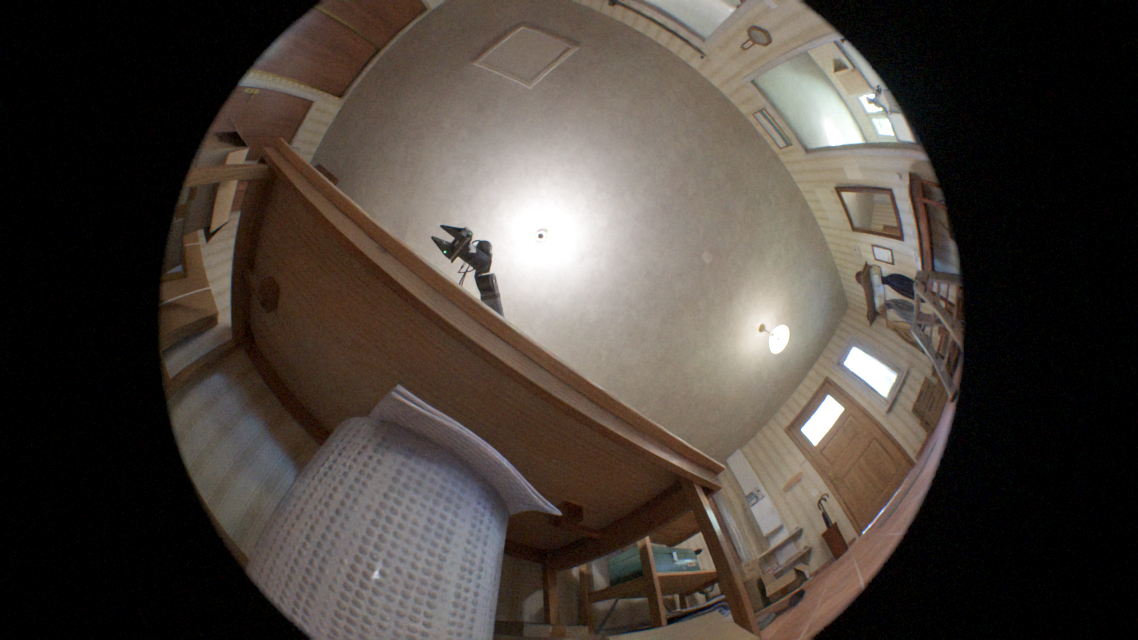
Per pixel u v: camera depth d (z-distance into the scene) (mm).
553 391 471
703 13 1029
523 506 317
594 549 653
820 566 673
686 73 1505
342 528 114
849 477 1166
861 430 1338
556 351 2432
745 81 1157
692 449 613
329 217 353
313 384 557
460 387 540
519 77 1589
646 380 2542
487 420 568
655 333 2380
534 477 635
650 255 2149
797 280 2182
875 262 1244
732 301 2275
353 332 499
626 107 1705
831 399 2035
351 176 1813
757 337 2406
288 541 63
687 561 753
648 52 1442
